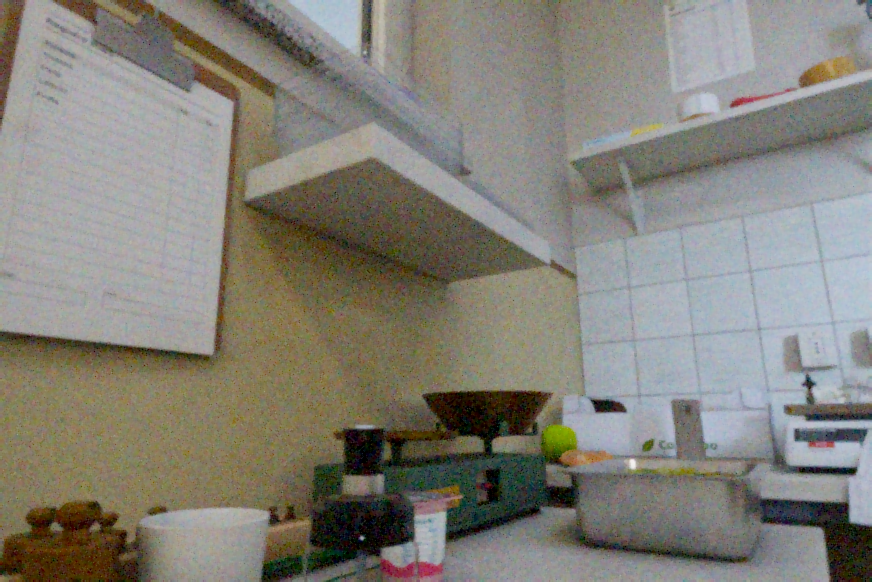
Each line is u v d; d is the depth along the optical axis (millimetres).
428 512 436
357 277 812
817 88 1182
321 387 721
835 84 1165
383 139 564
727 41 1541
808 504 780
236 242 640
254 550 375
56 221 470
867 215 1288
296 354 693
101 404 494
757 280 1387
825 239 1324
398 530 248
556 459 1065
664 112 1602
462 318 1053
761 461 1023
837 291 1291
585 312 1617
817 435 865
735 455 1047
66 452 466
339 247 788
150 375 535
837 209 1323
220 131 627
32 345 456
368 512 244
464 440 999
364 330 809
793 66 1437
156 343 528
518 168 1392
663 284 1511
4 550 365
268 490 630
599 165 1500
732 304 1408
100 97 517
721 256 1444
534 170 1485
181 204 572
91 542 327
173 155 572
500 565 498
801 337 1274
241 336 628
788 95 1211
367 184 605
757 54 1492
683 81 1588
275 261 685
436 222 719
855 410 875
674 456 1102
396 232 755
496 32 1394
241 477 603
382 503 250
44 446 453
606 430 1184
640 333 1519
